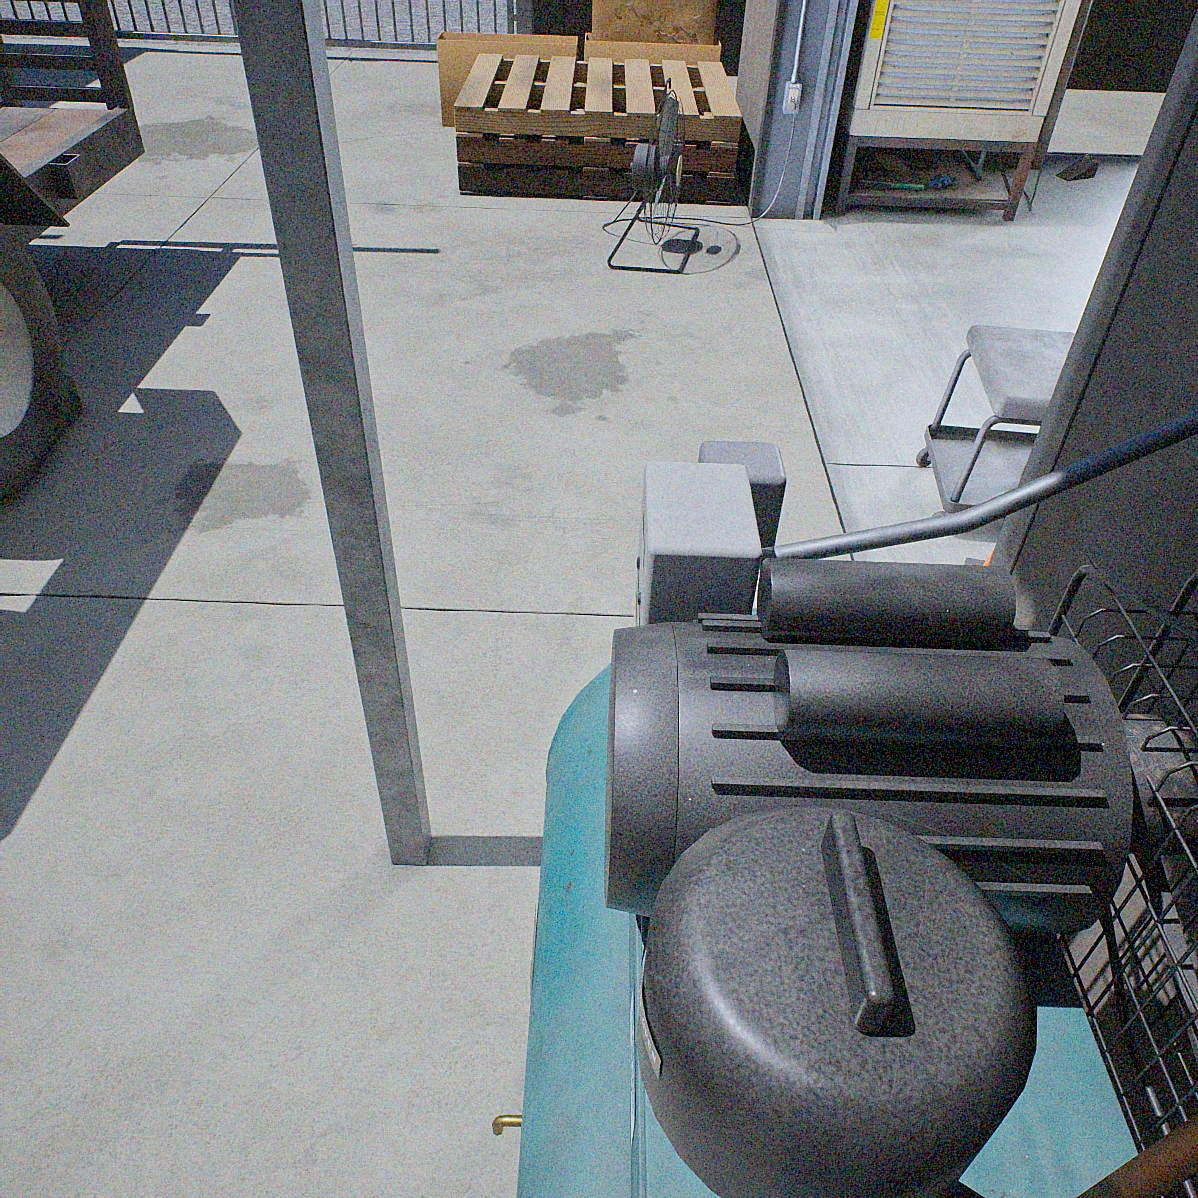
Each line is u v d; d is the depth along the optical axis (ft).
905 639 2.103
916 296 11.573
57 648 6.561
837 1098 0.801
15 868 5.254
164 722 6.085
